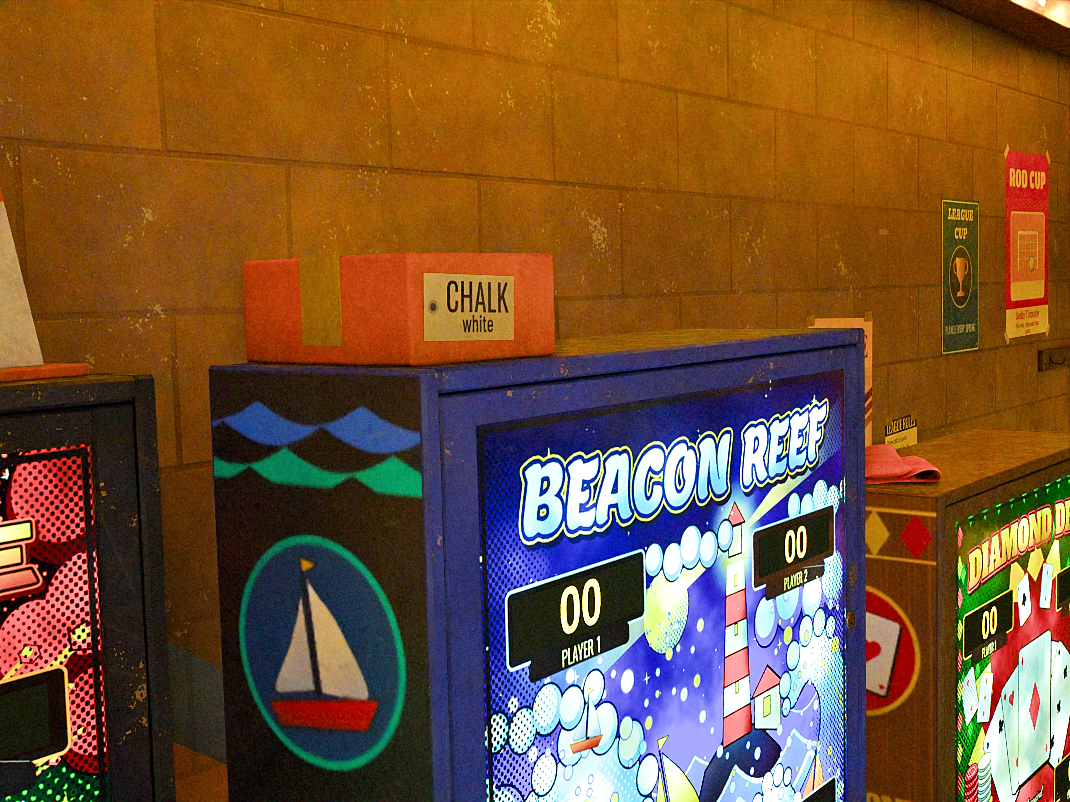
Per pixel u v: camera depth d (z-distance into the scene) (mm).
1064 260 4586
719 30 2714
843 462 1507
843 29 3166
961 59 3770
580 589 1089
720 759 1293
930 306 3648
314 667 1017
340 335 1011
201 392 1719
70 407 999
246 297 1083
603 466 1111
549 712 1059
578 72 2339
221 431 1061
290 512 1019
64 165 1553
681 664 1226
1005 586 1905
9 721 876
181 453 1697
